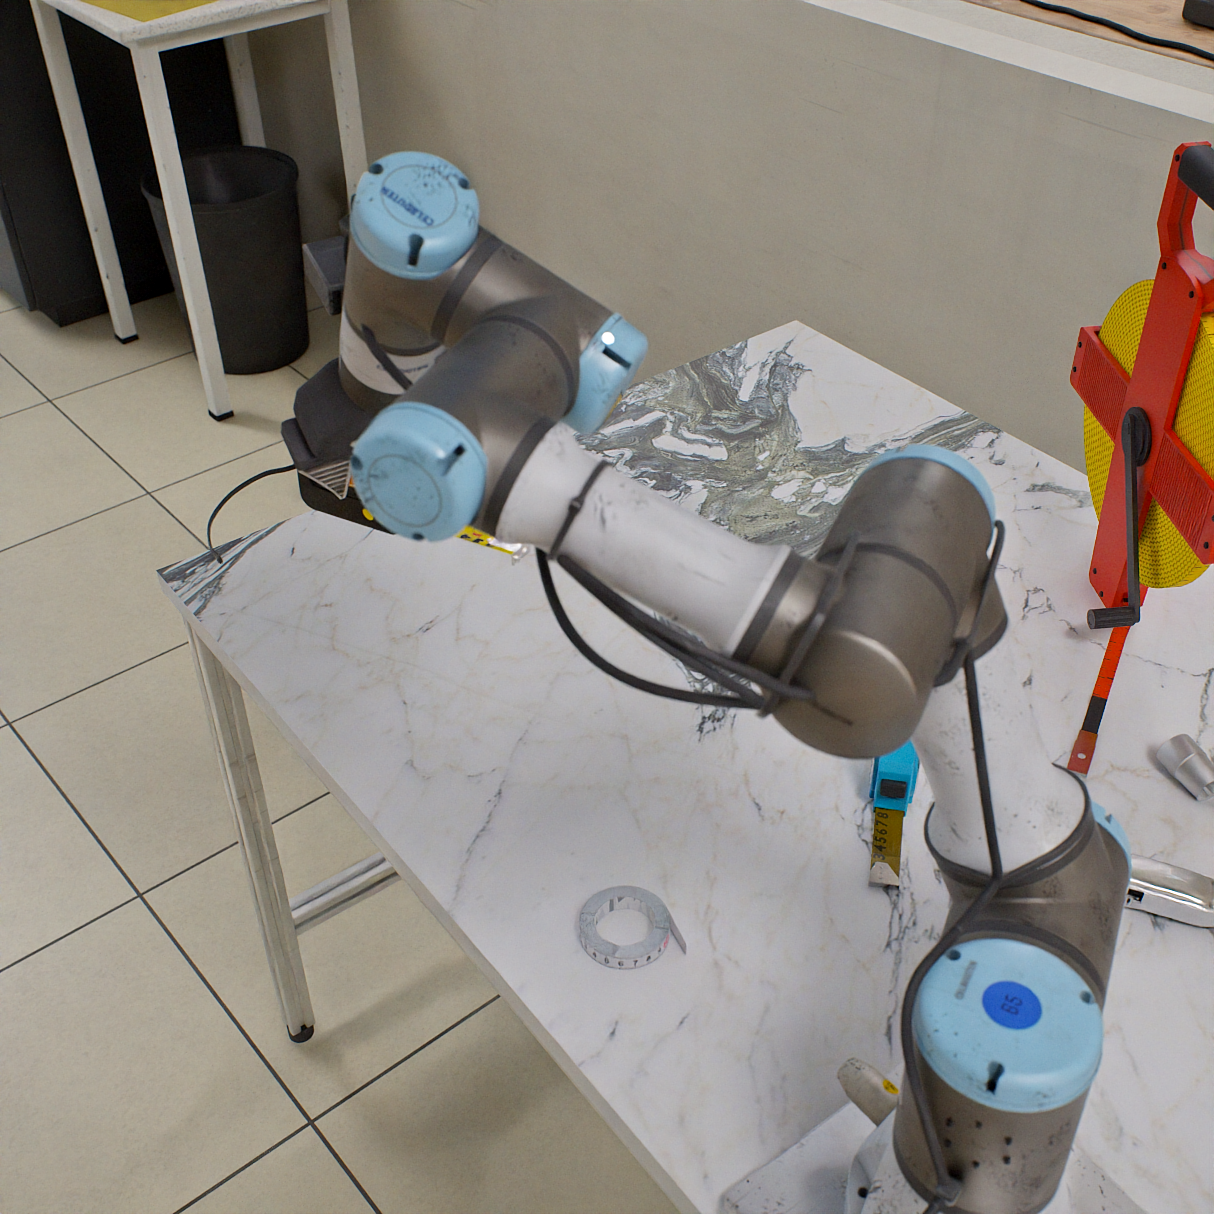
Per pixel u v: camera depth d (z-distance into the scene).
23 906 1.981
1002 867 0.765
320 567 1.378
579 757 1.173
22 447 2.894
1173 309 1.146
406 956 1.904
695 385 1.636
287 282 3.033
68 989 1.873
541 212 2.614
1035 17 1.876
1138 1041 0.960
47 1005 1.855
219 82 3.232
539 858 1.089
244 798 1.537
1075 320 1.818
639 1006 0.985
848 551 0.664
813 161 2.050
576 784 1.149
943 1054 0.706
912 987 0.731
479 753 1.178
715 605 0.652
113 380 3.099
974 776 0.762
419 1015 1.832
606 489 0.660
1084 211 1.745
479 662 1.267
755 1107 0.925
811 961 1.012
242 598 1.342
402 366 0.808
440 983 1.870
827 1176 0.873
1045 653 1.266
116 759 2.200
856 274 2.075
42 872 2.027
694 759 1.169
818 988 0.995
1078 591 1.333
